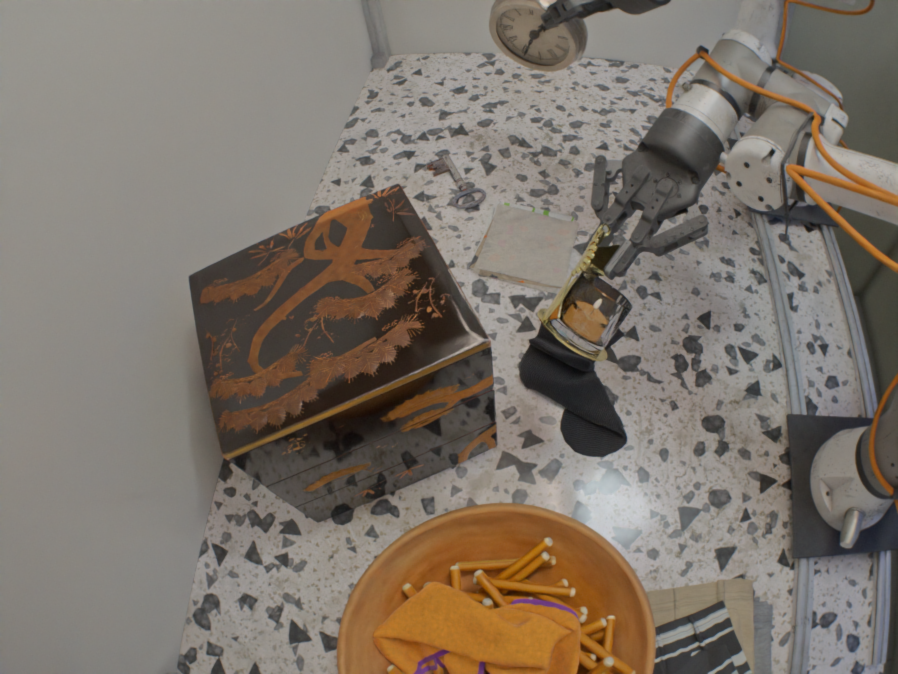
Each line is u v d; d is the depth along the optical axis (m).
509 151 0.881
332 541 0.599
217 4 0.509
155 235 0.496
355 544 0.595
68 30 0.310
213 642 0.545
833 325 0.653
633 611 0.459
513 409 0.656
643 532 0.563
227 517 0.625
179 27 0.457
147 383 0.506
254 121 0.654
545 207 0.809
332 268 0.474
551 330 0.470
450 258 0.779
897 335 1.283
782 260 0.717
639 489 0.588
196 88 0.516
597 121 0.904
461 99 0.972
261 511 0.625
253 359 0.437
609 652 0.433
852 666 0.424
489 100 0.962
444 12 0.978
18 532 0.321
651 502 0.578
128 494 0.474
